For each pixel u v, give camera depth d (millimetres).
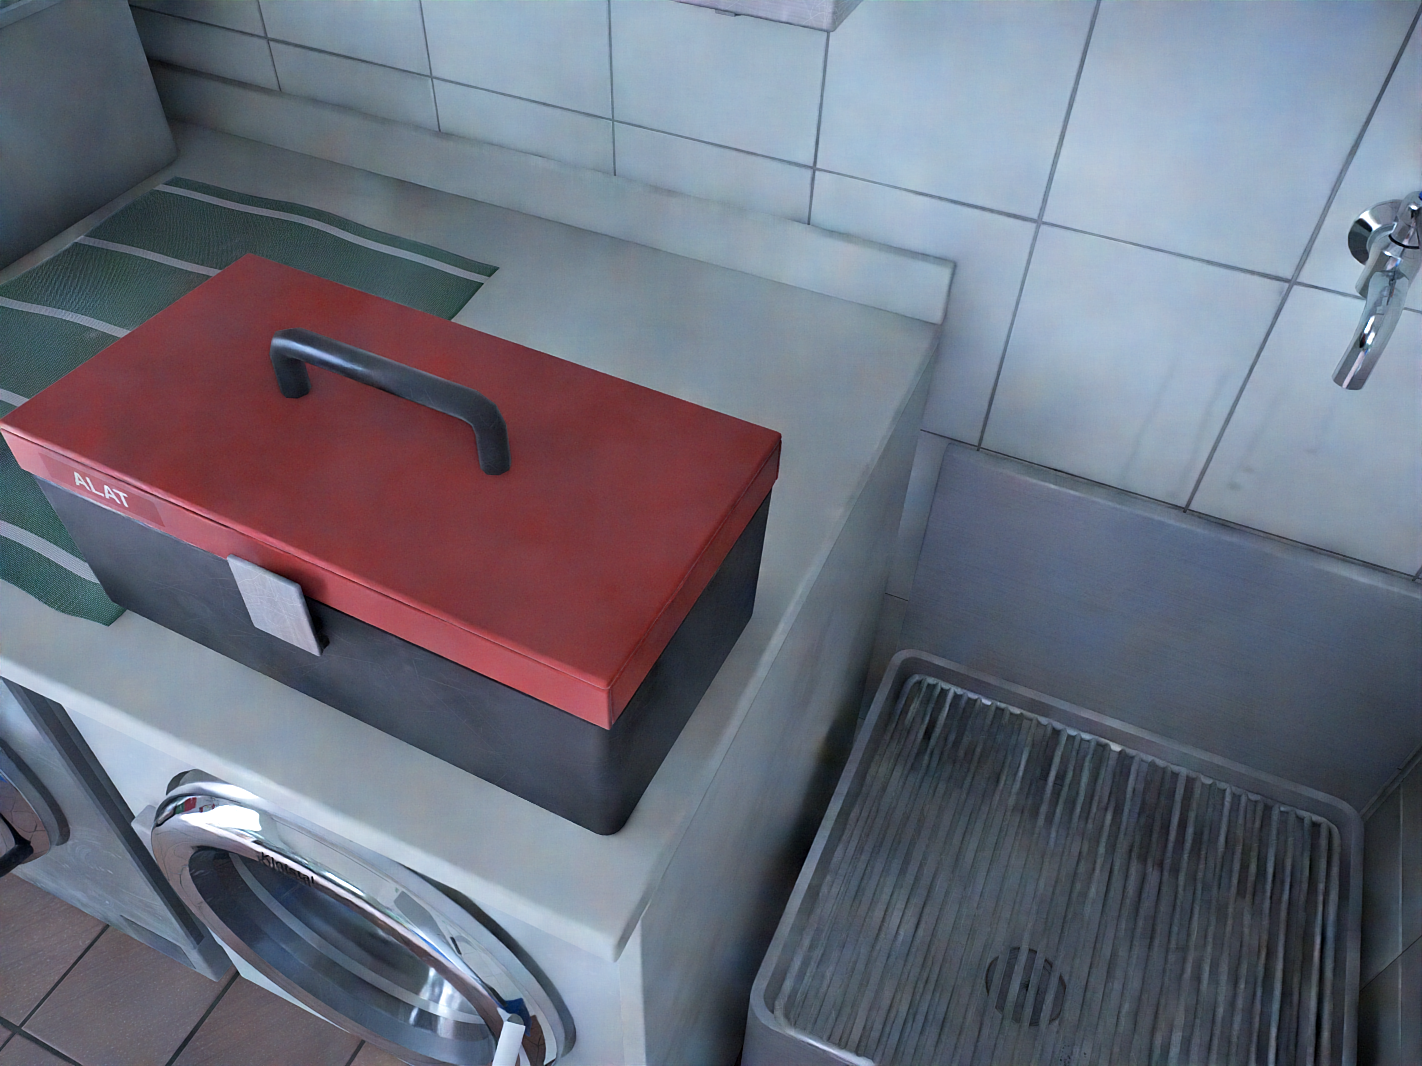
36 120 1032
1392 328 763
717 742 699
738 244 1056
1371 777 1153
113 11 1074
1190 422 1001
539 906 620
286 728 697
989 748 1364
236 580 608
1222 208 869
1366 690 1083
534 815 659
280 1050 1420
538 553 585
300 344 631
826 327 1016
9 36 984
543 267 1073
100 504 655
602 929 612
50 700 1044
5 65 988
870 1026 998
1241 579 1060
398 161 1166
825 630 958
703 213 1049
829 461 887
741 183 1035
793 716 944
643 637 551
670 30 965
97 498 650
